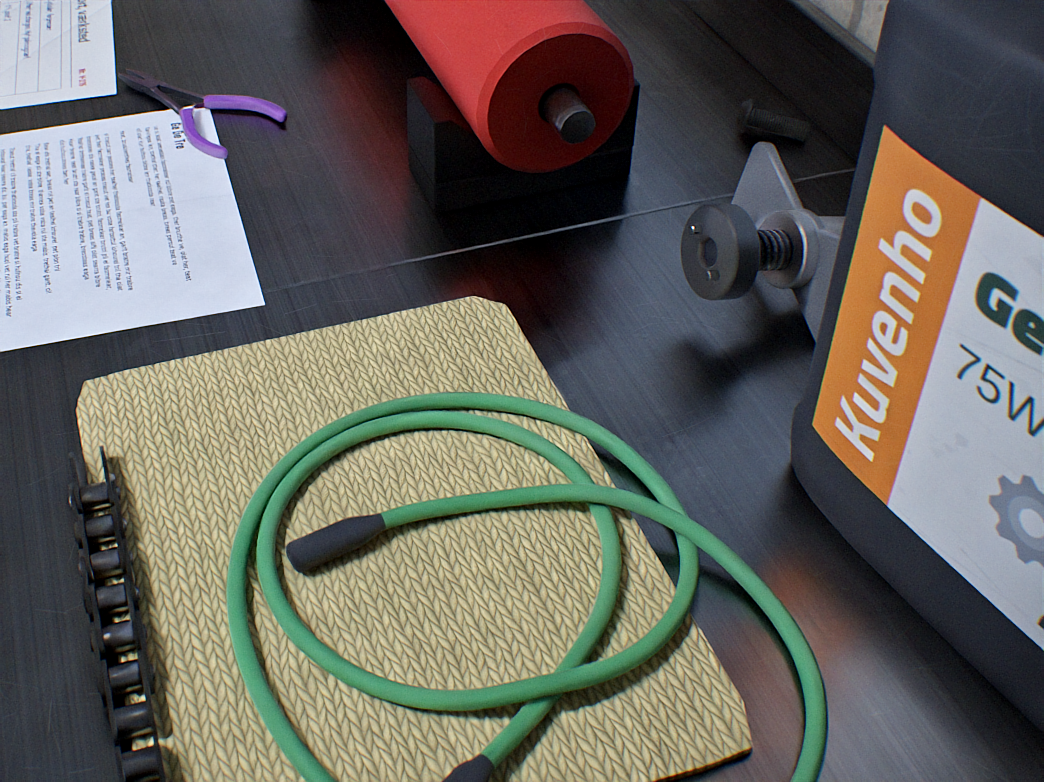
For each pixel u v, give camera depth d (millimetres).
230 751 478
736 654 507
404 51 893
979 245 428
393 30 917
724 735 475
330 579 538
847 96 762
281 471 577
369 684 490
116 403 625
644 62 868
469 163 727
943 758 469
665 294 679
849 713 485
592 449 589
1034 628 457
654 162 775
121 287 701
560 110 670
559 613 520
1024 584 455
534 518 559
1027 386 427
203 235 734
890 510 510
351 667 495
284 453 595
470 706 479
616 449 583
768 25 829
